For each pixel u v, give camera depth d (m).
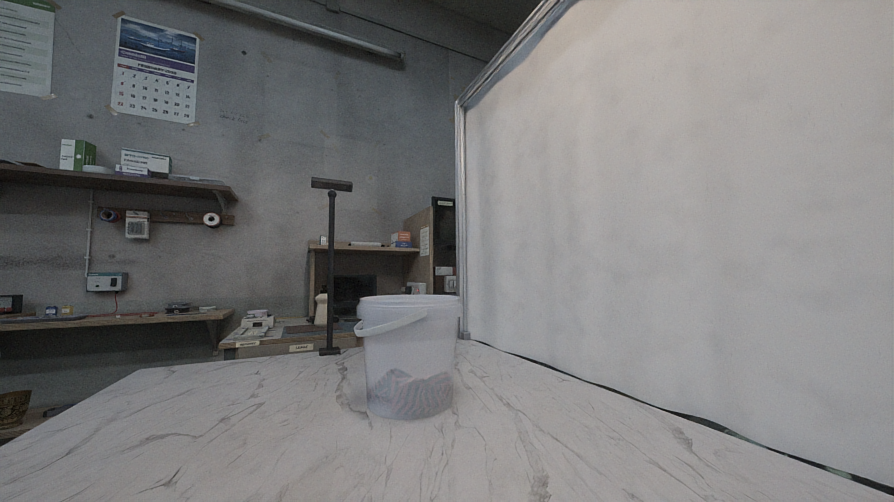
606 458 0.394
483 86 1.095
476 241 1.152
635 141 0.599
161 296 1.405
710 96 0.492
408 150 1.970
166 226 1.427
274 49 1.669
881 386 0.345
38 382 1.227
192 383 0.686
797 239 0.401
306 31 1.696
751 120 0.442
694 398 0.513
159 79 1.448
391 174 1.911
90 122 1.338
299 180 1.683
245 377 0.725
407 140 1.971
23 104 1.255
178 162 1.461
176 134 1.464
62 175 1.147
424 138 2.024
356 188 1.814
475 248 1.154
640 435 0.450
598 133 0.682
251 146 1.595
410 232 1.787
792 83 0.409
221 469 0.377
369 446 0.426
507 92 0.995
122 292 1.349
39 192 1.259
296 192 1.673
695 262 0.517
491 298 1.041
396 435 0.455
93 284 1.275
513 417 0.511
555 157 0.792
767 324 0.422
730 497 0.324
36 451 0.419
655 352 0.554
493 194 1.042
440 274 1.757
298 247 1.661
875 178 0.350
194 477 0.362
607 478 0.355
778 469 0.370
